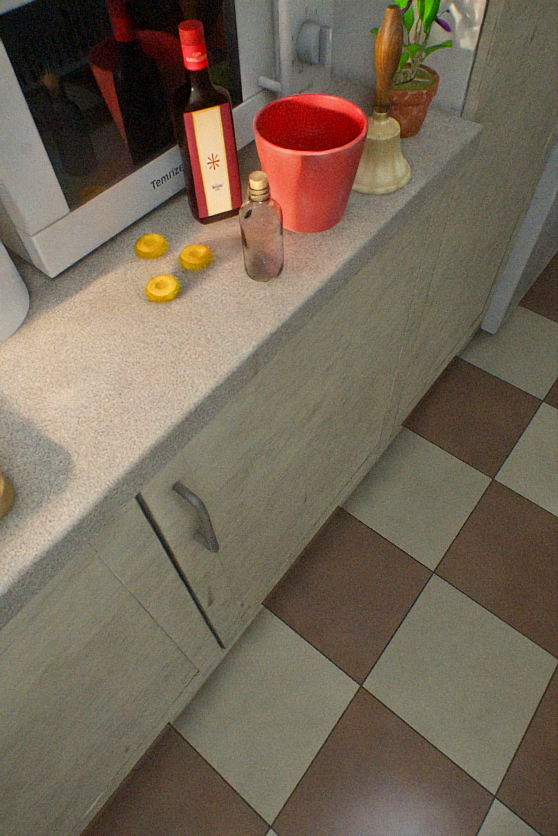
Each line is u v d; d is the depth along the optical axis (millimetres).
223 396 485
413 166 627
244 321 505
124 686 720
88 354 491
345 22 699
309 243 561
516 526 1323
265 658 1184
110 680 670
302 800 1041
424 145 650
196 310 515
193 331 501
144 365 481
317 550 1312
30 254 520
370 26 682
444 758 1069
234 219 588
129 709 785
